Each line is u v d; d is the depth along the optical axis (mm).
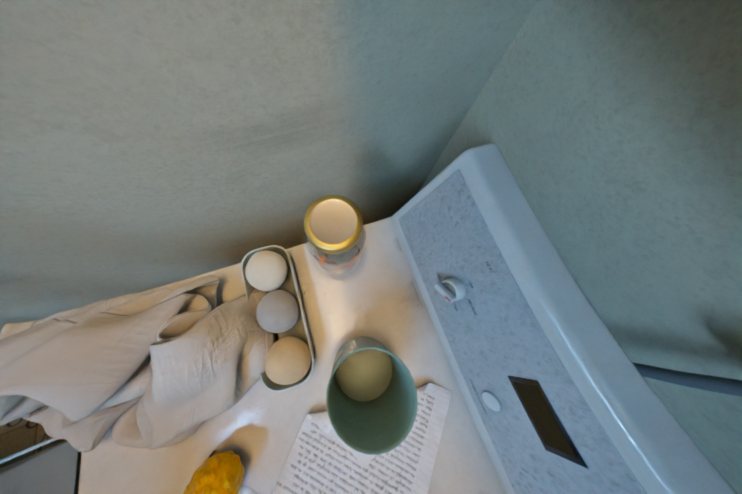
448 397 380
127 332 294
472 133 499
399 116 438
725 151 250
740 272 264
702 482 227
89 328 291
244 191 498
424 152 582
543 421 284
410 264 428
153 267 718
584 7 307
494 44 375
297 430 368
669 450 230
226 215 565
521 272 269
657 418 235
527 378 288
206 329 293
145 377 310
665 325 320
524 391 293
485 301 312
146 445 333
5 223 423
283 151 425
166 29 244
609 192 321
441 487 356
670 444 231
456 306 354
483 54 383
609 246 338
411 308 412
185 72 277
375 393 378
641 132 285
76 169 356
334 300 414
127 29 240
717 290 278
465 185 304
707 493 225
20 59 248
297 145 422
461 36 343
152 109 303
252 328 345
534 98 371
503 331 300
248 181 472
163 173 396
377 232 444
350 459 359
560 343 253
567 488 285
